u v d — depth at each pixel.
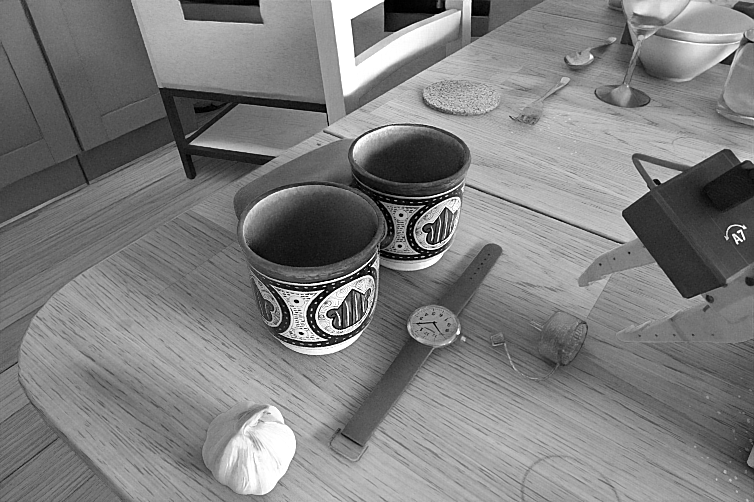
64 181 1.810
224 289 0.425
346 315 0.341
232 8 1.576
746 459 0.315
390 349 0.378
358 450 0.320
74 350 0.378
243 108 2.057
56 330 0.393
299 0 1.357
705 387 0.353
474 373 0.362
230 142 1.840
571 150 0.590
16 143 1.584
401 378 0.355
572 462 0.314
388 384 0.352
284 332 0.350
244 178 0.547
